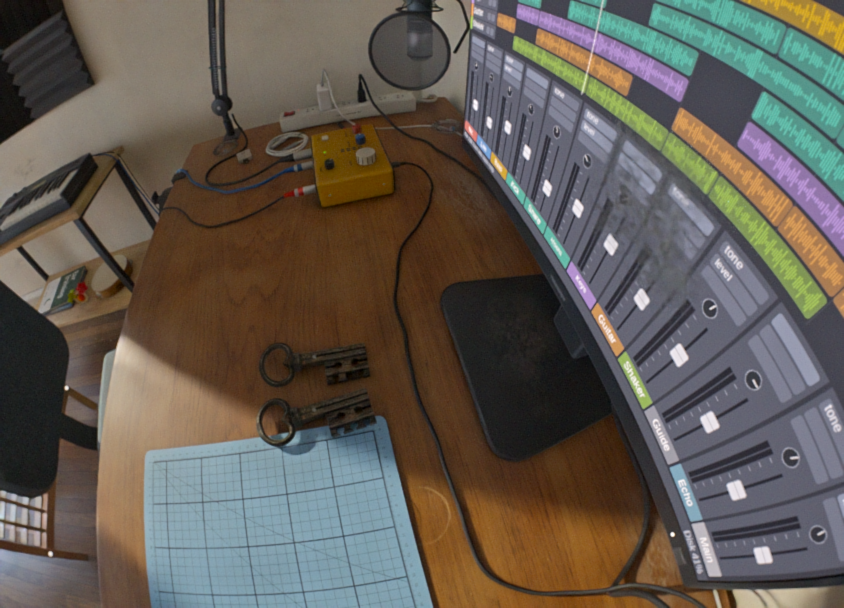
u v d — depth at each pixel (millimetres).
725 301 128
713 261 132
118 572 226
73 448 934
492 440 327
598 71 171
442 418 354
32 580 552
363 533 282
